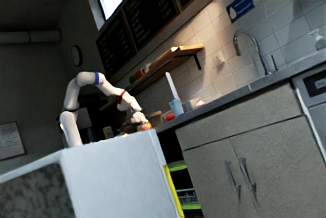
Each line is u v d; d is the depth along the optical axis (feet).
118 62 10.596
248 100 4.300
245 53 6.484
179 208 3.597
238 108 4.468
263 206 4.459
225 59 6.940
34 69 14.021
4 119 12.698
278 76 3.791
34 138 13.128
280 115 3.949
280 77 3.772
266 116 4.118
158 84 9.131
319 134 3.593
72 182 2.422
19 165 12.496
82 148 2.639
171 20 8.033
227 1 6.586
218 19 6.874
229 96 4.473
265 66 5.801
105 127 10.115
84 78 6.934
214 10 6.914
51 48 14.787
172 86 6.432
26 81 13.659
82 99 11.696
